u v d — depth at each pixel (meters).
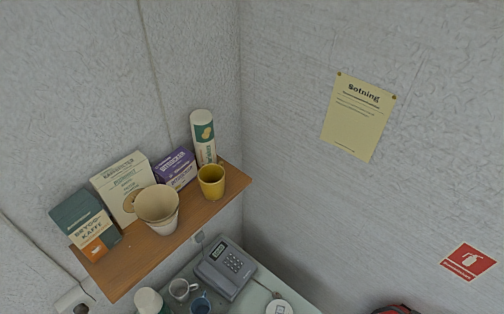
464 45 0.467
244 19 0.758
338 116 0.734
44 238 0.624
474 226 0.645
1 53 0.398
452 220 0.678
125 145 0.684
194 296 1.151
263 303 1.141
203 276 1.139
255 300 1.148
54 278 0.702
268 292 1.171
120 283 0.636
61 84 0.497
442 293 0.839
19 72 0.432
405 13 0.502
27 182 0.532
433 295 0.871
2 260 0.560
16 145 0.483
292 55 0.724
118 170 0.641
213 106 0.870
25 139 0.492
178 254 1.163
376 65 0.596
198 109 0.777
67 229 0.554
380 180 0.763
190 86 0.754
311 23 0.639
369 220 0.879
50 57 0.460
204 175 0.801
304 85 0.754
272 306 1.100
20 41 0.412
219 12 0.700
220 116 0.922
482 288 0.724
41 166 0.541
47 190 0.576
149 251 0.693
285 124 0.887
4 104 0.437
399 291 0.977
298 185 1.021
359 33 0.581
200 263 1.174
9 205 0.522
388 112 0.637
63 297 0.750
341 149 0.794
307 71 0.722
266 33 0.738
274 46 0.745
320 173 0.908
